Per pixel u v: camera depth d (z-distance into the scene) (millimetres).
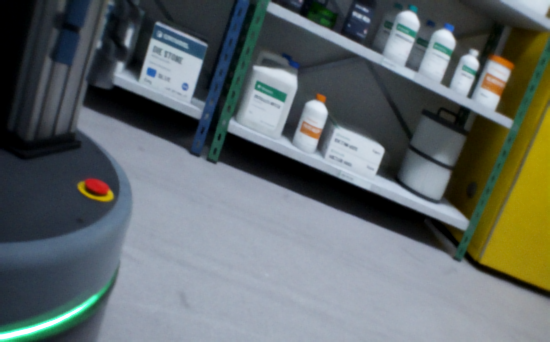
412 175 2178
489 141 2309
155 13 2224
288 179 2177
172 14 2232
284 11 1825
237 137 2397
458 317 1595
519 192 2066
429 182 2156
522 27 2170
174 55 1849
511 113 2206
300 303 1250
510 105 2230
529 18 1936
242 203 1693
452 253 2231
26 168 648
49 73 674
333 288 1405
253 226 1558
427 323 1456
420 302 1576
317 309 1259
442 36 1950
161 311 983
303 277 1388
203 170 1820
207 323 1013
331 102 2406
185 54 1851
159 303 1003
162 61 1850
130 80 1840
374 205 2400
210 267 1220
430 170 2141
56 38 464
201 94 2151
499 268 2148
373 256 1770
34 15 644
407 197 2064
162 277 1092
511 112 2208
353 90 2402
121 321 905
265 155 2370
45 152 704
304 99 2389
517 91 2208
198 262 1217
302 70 2328
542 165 2046
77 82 733
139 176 1526
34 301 518
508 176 2104
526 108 2009
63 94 715
